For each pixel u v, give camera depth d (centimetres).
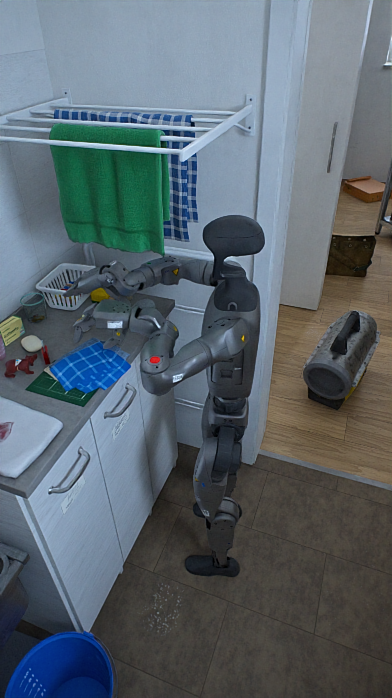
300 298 306.8
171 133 111.9
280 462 208.2
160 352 93.3
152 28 118.5
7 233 132.6
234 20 110.9
